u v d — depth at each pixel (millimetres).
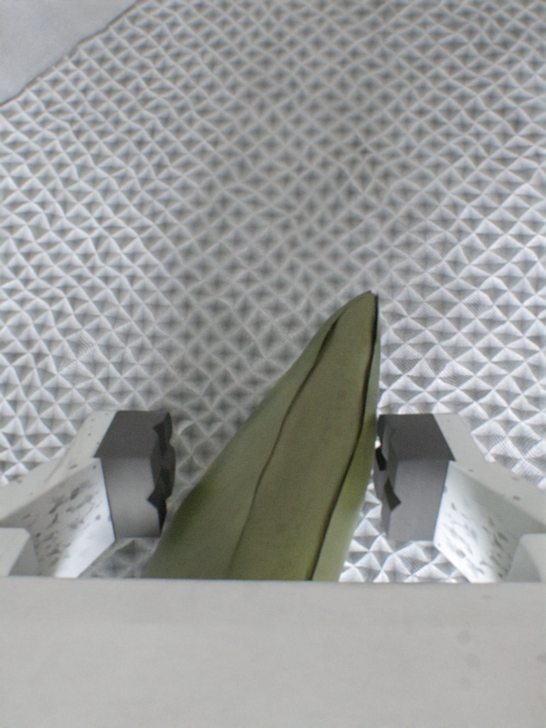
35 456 121
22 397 125
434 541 90
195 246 130
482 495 78
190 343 124
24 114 145
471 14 140
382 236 127
